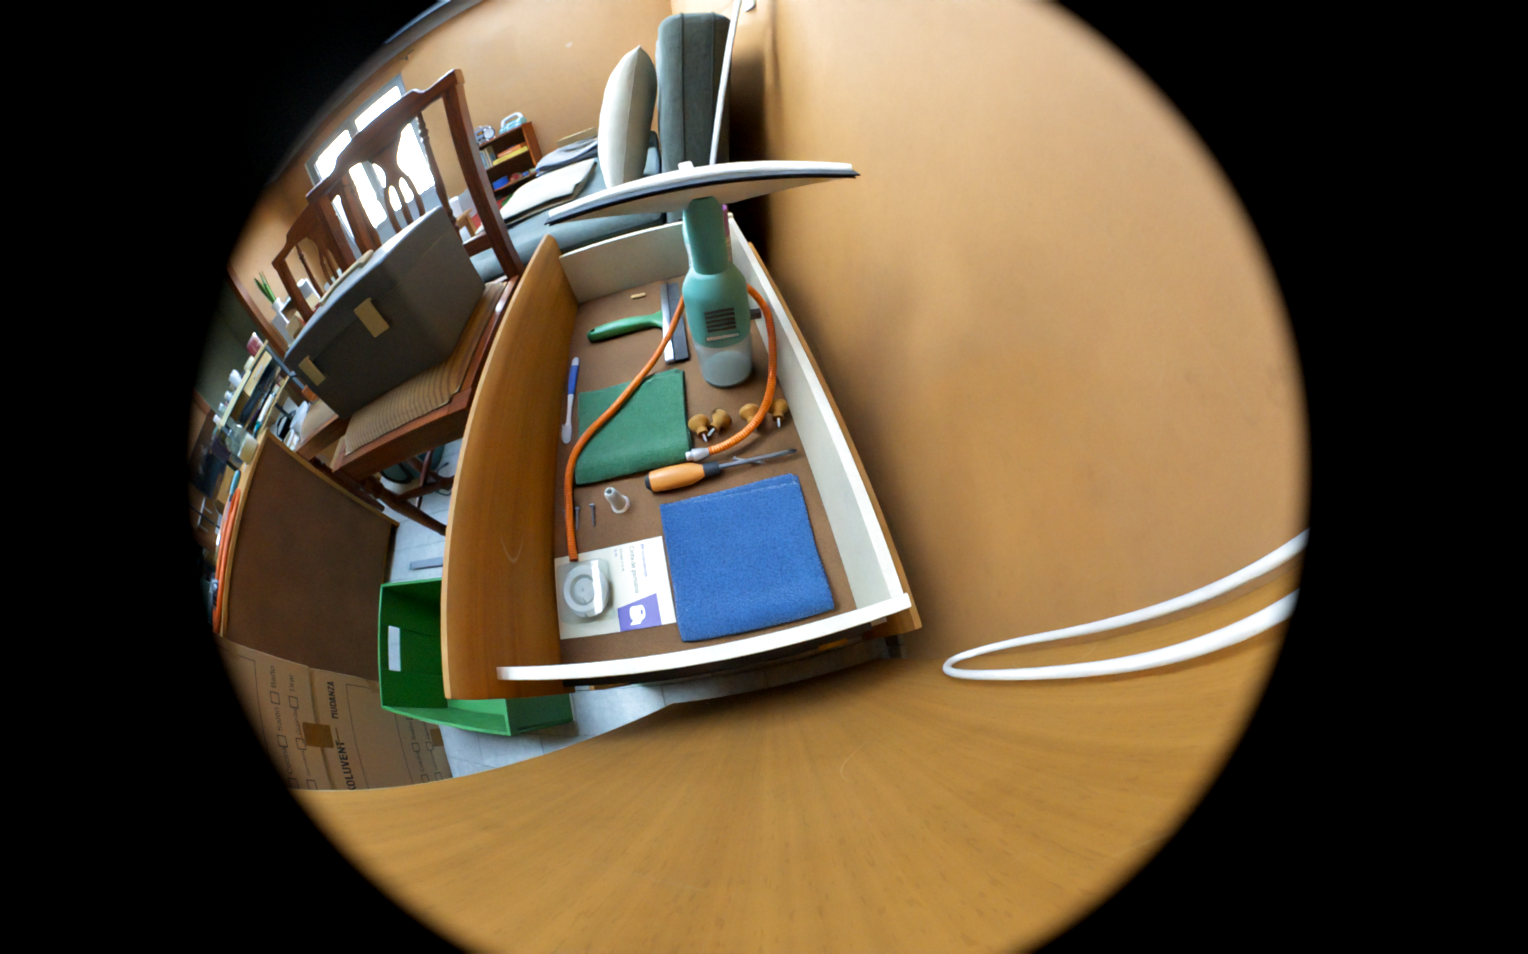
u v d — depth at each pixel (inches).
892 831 2.48
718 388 20.89
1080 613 6.88
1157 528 4.33
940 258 10.33
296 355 9.06
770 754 7.09
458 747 19.27
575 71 55.11
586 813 3.93
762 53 15.09
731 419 18.89
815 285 24.29
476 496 11.19
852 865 2.02
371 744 11.12
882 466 20.84
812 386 14.65
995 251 7.67
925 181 9.12
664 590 15.40
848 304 19.71
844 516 13.97
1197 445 3.09
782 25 10.45
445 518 31.17
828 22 7.36
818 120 13.83
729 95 18.50
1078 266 5.09
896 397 17.10
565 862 2.19
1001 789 2.35
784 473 17.95
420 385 15.51
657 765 7.20
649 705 22.66
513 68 44.42
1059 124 3.21
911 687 10.22
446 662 7.50
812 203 19.57
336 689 10.71
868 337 18.42
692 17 10.91
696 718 14.60
